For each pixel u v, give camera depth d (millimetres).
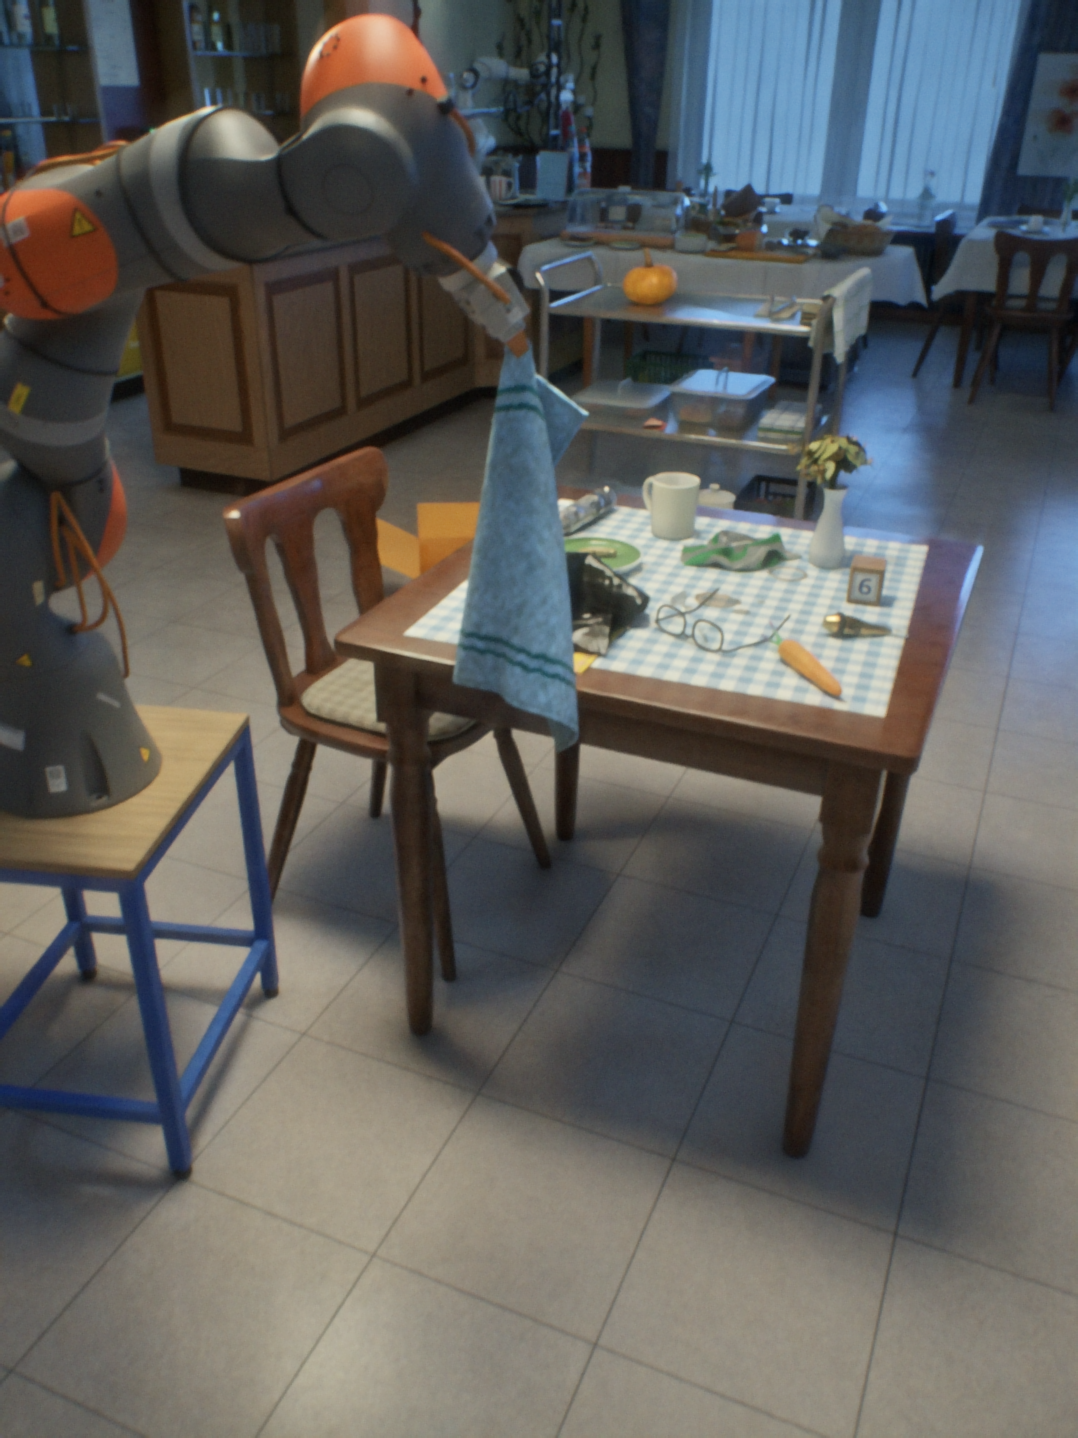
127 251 1140
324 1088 1935
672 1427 1457
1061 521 4498
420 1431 1448
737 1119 1890
